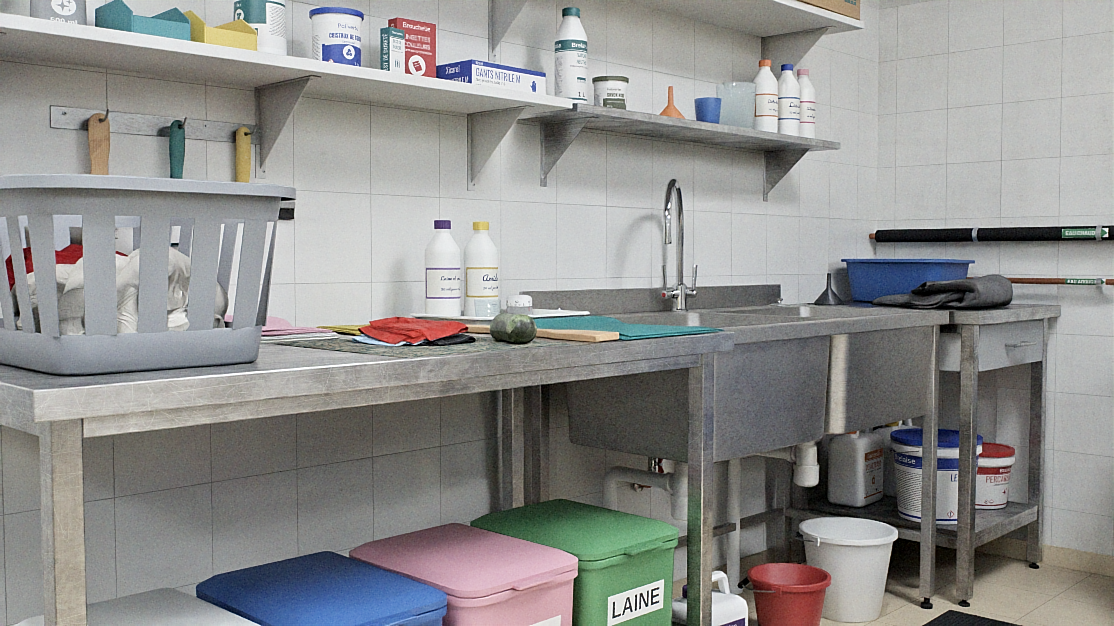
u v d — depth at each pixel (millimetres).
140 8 2047
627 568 2152
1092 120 3559
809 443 3186
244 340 1565
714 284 3387
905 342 3064
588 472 2997
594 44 2955
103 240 1392
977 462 3411
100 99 1999
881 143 4092
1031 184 3706
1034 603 3288
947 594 3380
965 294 3303
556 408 2897
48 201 1363
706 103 3064
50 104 1935
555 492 2905
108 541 2038
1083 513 3620
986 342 3275
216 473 2193
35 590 1944
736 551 3393
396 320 2017
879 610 3151
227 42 1948
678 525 3297
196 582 2169
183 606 1712
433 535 2158
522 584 1906
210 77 2104
